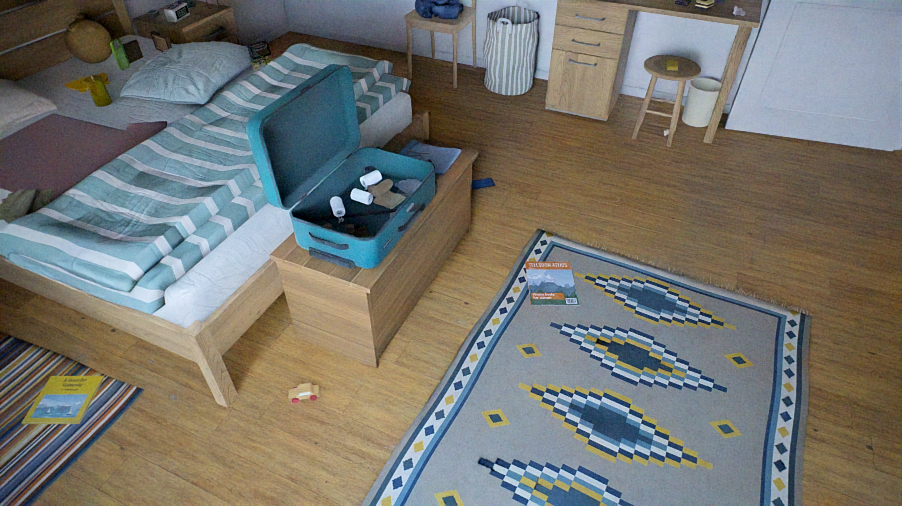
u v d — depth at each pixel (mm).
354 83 2671
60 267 1790
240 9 4292
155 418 2010
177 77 2675
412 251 2178
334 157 2176
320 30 4709
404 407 2050
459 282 2540
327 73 1963
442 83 4086
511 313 2392
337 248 1870
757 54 3260
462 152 2504
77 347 2248
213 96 2792
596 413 2030
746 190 3095
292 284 2059
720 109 3322
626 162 3302
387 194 2144
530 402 2062
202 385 2116
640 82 3886
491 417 2015
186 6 3490
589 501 1789
